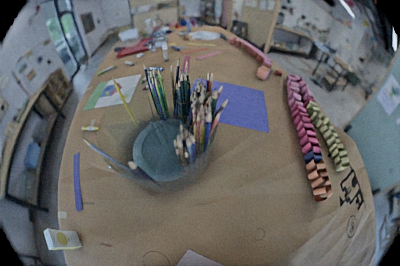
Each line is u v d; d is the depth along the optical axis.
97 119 0.429
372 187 0.778
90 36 2.978
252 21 2.801
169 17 2.414
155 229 0.251
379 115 0.675
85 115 0.443
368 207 0.196
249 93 0.515
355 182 0.280
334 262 0.130
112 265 0.174
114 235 0.226
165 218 0.268
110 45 3.788
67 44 1.893
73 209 0.238
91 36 3.049
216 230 0.256
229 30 4.259
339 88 2.587
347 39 2.121
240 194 0.304
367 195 0.224
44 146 1.061
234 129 0.412
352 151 0.338
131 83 0.549
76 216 0.229
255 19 2.651
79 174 0.304
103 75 0.625
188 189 0.311
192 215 0.276
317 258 0.166
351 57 2.374
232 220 0.269
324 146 0.381
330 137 0.383
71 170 0.307
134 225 0.250
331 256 0.150
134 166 0.162
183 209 0.283
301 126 0.389
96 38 3.471
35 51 0.770
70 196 0.258
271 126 0.424
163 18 2.392
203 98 0.224
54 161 1.156
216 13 3.768
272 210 0.276
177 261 0.209
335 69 3.473
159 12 2.220
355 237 0.150
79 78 2.412
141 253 0.211
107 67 0.684
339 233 0.191
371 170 0.858
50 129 1.236
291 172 0.332
